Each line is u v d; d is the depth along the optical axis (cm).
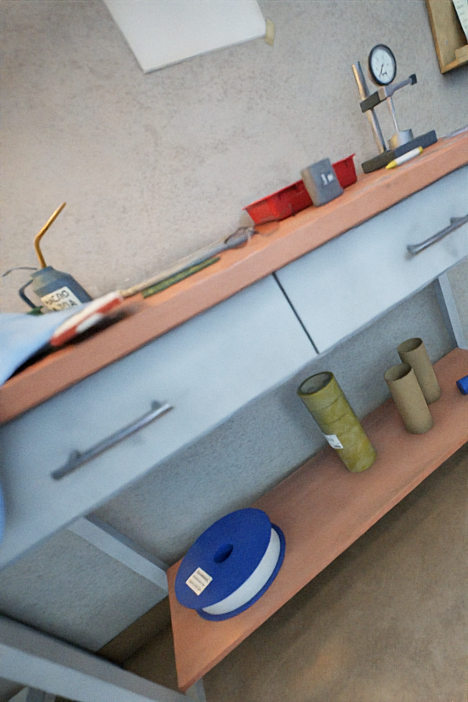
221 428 103.0
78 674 55.5
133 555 93.1
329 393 86.5
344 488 98.7
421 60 100.2
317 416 89.6
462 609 84.5
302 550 87.6
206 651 76.4
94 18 65.8
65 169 69.9
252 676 91.0
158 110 74.4
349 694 79.9
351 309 60.7
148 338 43.8
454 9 99.3
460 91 109.5
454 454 123.3
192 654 77.1
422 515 109.0
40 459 44.2
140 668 105.0
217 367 52.0
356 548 108.8
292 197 72.6
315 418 90.9
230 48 77.4
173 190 79.9
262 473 114.9
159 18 70.2
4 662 49.4
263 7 78.2
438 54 101.7
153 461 51.4
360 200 52.5
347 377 120.6
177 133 77.2
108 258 77.6
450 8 98.6
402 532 107.1
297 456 120.0
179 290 45.0
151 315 43.2
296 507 100.0
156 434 50.5
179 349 48.6
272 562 85.7
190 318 48.2
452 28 100.6
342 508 93.2
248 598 81.5
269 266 48.6
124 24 68.0
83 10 64.8
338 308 59.3
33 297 73.3
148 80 72.2
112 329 41.6
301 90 87.0
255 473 113.5
